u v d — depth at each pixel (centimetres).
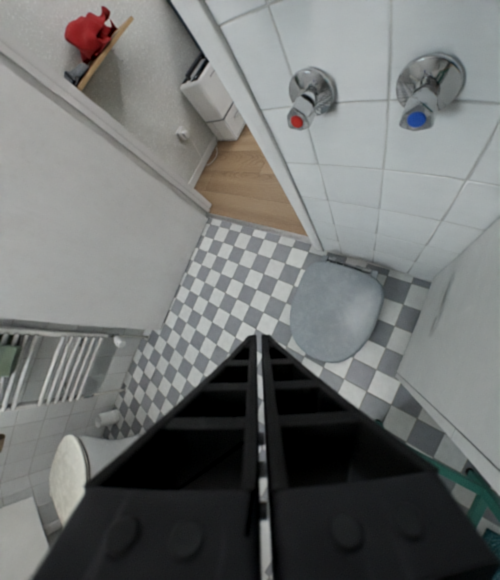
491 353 24.1
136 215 107.3
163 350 139.2
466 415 23.9
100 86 97.4
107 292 107.0
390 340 82.5
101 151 84.9
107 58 94.1
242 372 6.7
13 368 84.4
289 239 115.4
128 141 95.5
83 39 72.6
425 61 19.8
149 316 133.5
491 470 16.2
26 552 71.8
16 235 70.4
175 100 131.4
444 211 42.7
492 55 16.8
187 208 132.1
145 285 124.6
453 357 34.5
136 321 126.7
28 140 64.2
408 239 60.3
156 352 141.9
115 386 147.2
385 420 76.4
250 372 6.1
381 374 81.0
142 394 138.9
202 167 167.8
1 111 55.3
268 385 5.5
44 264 80.9
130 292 117.9
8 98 55.4
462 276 45.2
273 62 29.0
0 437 88.9
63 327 107.6
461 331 35.4
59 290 88.3
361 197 52.2
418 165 35.3
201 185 164.4
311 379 5.8
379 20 19.0
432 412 33.7
